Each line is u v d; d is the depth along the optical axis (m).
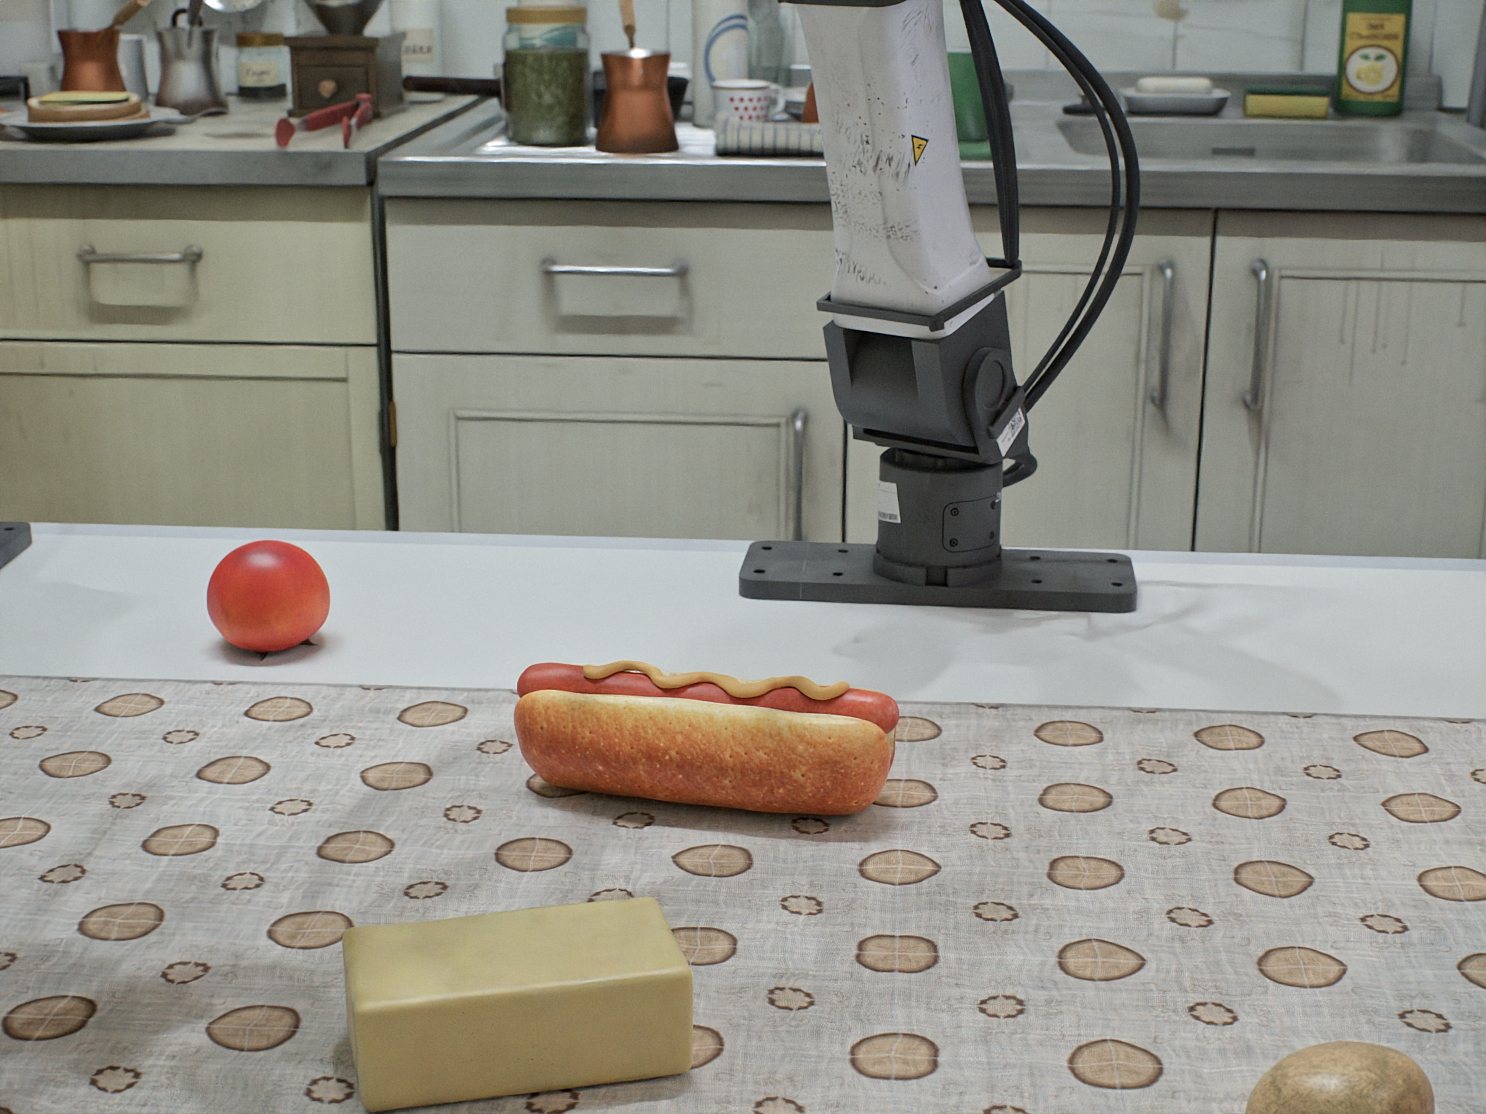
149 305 2.153
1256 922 0.740
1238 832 0.811
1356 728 0.913
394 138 2.190
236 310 2.148
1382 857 0.790
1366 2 2.437
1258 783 0.856
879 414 1.043
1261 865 0.783
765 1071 0.645
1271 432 2.069
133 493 2.218
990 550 1.077
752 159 2.014
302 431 2.185
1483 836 0.807
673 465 2.123
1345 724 0.917
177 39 2.360
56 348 2.174
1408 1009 0.681
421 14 2.505
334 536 1.192
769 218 2.043
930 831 0.811
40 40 2.602
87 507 2.226
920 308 0.996
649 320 2.081
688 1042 0.637
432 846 0.797
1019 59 2.575
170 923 0.735
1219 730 0.910
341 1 2.333
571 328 2.088
